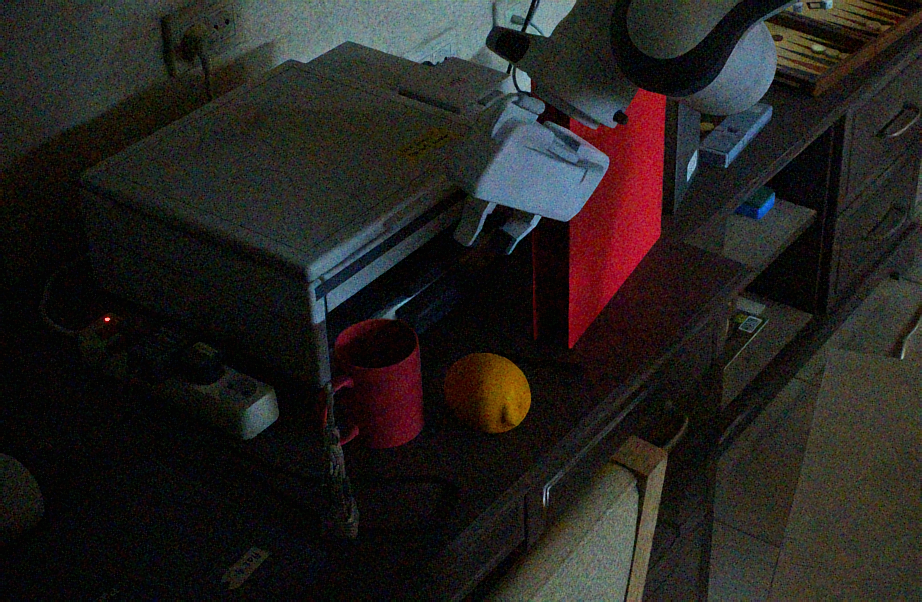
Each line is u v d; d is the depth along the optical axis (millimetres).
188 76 1968
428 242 1783
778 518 2610
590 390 1660
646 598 1948
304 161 1728
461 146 1329
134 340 1624
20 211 1805
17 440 1575
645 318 1767
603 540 1266
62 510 1493
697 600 2100
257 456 1564
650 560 1916
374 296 1695
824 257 2858
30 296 1782
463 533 1483
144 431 1592
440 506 1509
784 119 2575
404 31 2309
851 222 2877
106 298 1782
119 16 1842
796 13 2846
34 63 1757
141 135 1931
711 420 1947
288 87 1869
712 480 2011
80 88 1825
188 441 1573
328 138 1770
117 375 1648
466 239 1384
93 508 1460
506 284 1818
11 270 1820
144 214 1674
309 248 1586
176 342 1602
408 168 1718
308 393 1648
